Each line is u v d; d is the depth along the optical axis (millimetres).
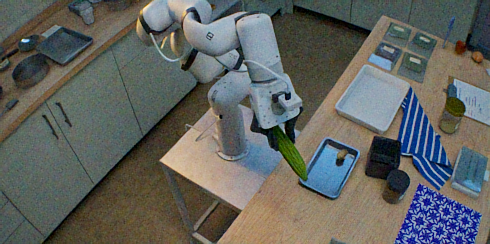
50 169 1852
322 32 3141
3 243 1715
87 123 1963
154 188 2292
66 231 2138
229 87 1167
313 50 2989
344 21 3137
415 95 1366
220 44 796
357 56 1562
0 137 1484
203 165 1377
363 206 1116
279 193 1178
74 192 2075
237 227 1118
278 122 856
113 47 1895
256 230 1105
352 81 1408
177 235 2079
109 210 2215
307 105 2610
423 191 1118
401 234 1036
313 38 3093
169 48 2277
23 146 1643
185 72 2517
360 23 2967
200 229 2092
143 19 959
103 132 2097
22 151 1647
